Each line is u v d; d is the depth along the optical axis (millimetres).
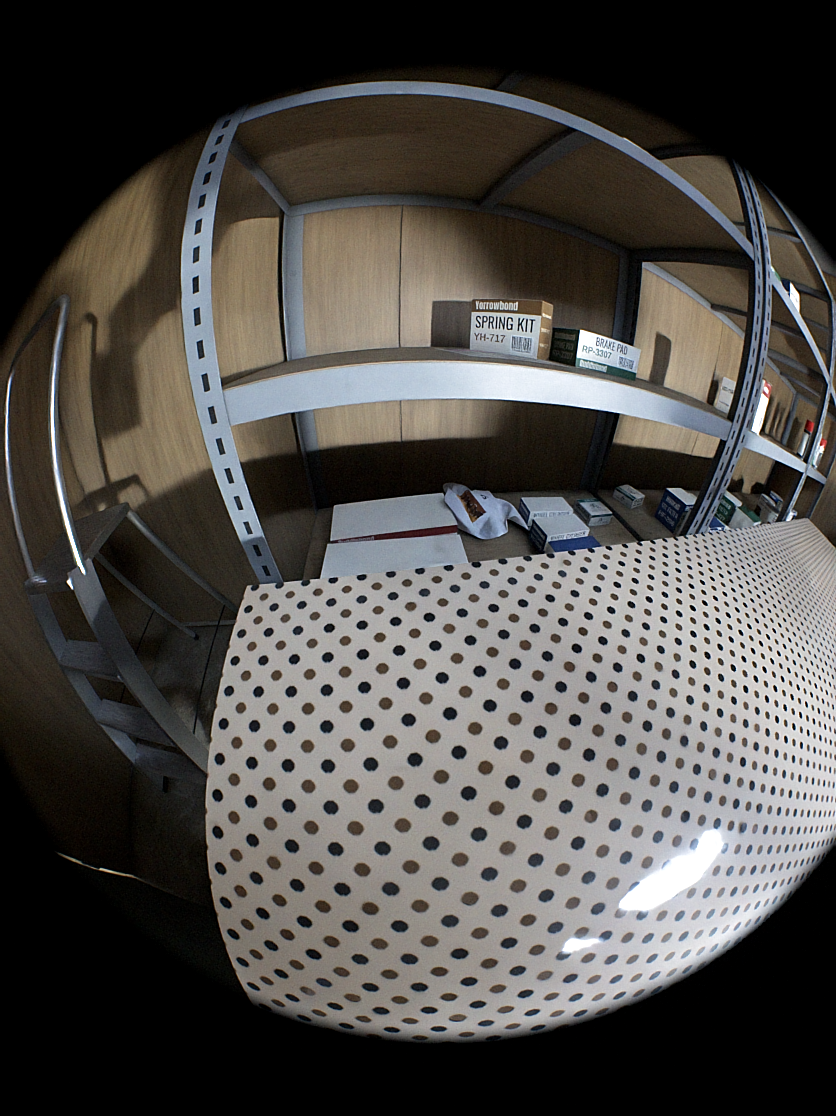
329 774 149
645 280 498
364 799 139
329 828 121
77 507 479
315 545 698
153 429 526
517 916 77
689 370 708
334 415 674
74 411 339
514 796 143
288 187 201
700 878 56
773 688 160
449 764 161
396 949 57
